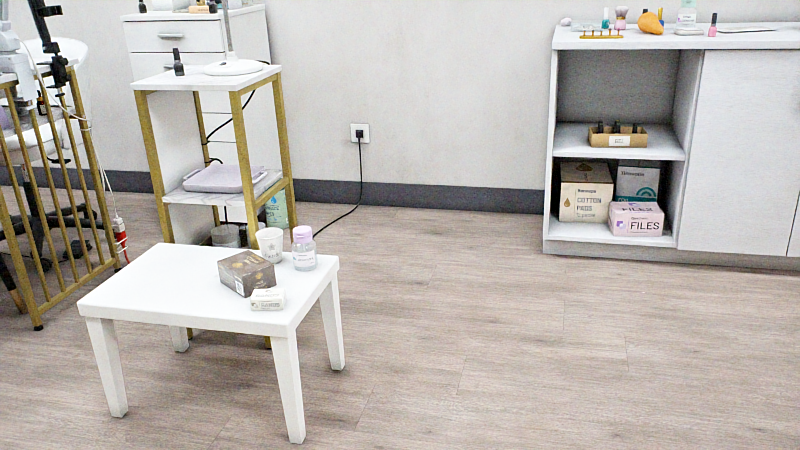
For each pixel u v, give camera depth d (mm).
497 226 2761
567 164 2669
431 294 2249
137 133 3195
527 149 2763
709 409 1653
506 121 2737
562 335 1986
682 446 1538
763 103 2057
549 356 1889
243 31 2597
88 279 2339
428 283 2323
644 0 2434
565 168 2624
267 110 2846
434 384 1790
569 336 1980
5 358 1990
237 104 1677
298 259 1663
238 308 1515
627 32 2254
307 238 1652
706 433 1575
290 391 1532
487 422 1641
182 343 1966
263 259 1612
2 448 1623
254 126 2737
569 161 2727
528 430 1608
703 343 1919
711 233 2258
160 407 1746
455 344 1964
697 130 2136
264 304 1495
